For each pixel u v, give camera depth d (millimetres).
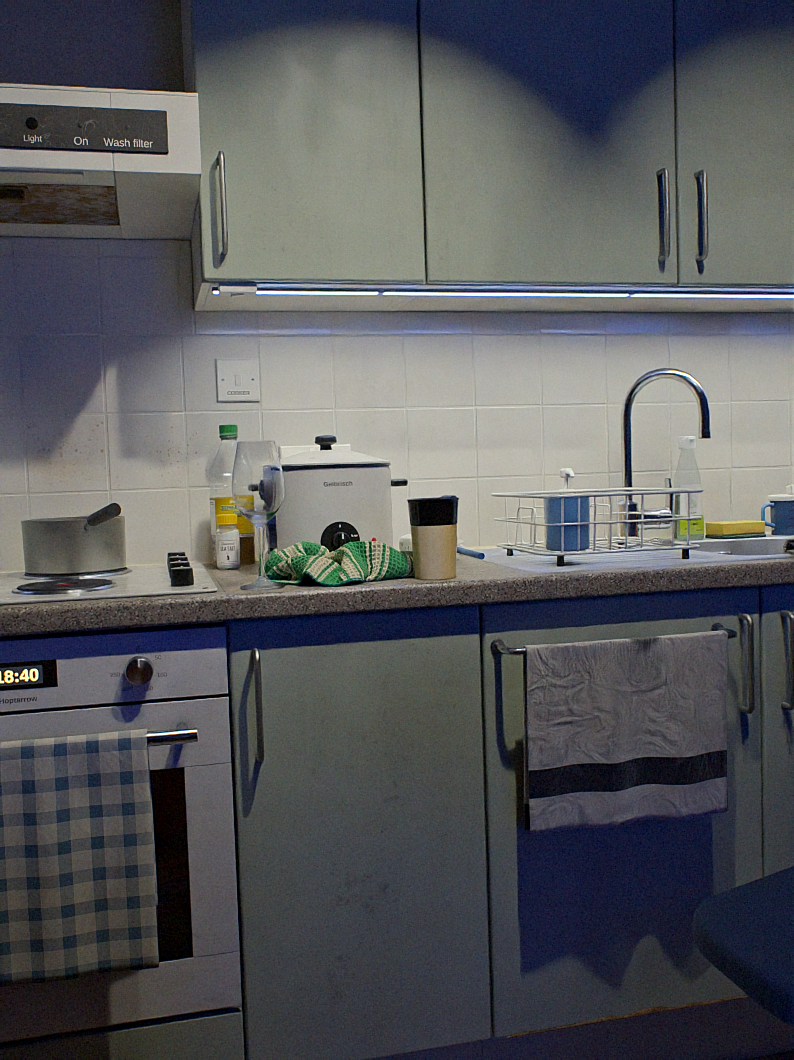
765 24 1991
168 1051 1558
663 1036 1826
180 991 1554
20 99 1554
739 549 2228
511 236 1892
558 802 1611
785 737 1781
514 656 1657
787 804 1789
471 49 1857
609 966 1724
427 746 1630
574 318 2261
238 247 1778
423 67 1839
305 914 1597
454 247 1868
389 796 1619
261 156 1779
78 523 1791
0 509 2002
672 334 2318
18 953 1437
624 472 2192
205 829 1551
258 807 1572
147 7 2026
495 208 1882
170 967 1549
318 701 1585
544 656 1591
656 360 2312
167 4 2035
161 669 1524
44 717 1489
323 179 1806
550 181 1904
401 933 1635
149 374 2056
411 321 2176
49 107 1560
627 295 2012
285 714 1574
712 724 1670
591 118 1917
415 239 1850
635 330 2296
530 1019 1695
